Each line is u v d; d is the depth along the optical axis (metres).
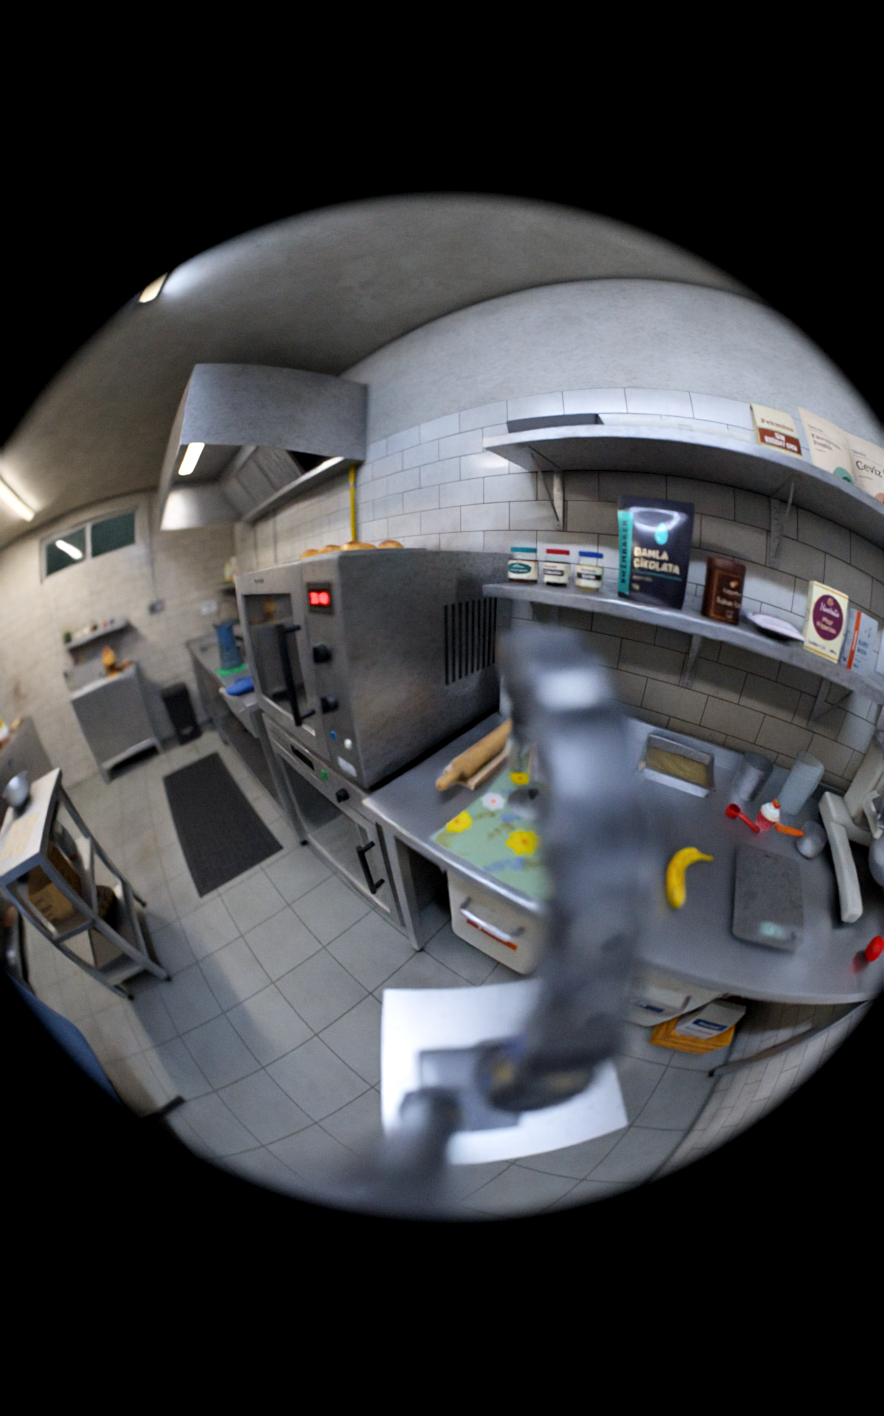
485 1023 0.367
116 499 1.355
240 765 2.239
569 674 0.197
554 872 0.142
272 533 1.926
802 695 0.516
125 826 1.421
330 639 0.615
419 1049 0.230
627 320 0.325
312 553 0.980
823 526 0.310
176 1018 0.511
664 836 0.554
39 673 1.156
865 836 0.259
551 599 0.693
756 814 0.543
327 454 1.041
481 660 0.990
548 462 0.689
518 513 0.905
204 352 0.428
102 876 0.988
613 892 0.133
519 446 0.598
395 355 0.832
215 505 1.821
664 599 0.591
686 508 0.494
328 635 0.615
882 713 0.256
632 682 0.880
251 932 1.056
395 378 0.899
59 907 0.325
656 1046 0.530
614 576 0.802
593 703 0.183
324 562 0.543
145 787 1.838
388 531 1.273
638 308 0.264
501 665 0.429
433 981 0.963
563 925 0.134
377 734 0.729
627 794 0.147
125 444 0.751
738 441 0.277
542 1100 0.103
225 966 0.856
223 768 2.177
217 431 0.649
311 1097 0.418
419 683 0.795
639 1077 0.426
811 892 0.285
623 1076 0.457
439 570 0.734
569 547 0.852
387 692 0.718
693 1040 0.419
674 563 0.549
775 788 0.606
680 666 0.765
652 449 0.449
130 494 1.459
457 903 0.697
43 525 0.727
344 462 1.172
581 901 0.132
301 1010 0.772
